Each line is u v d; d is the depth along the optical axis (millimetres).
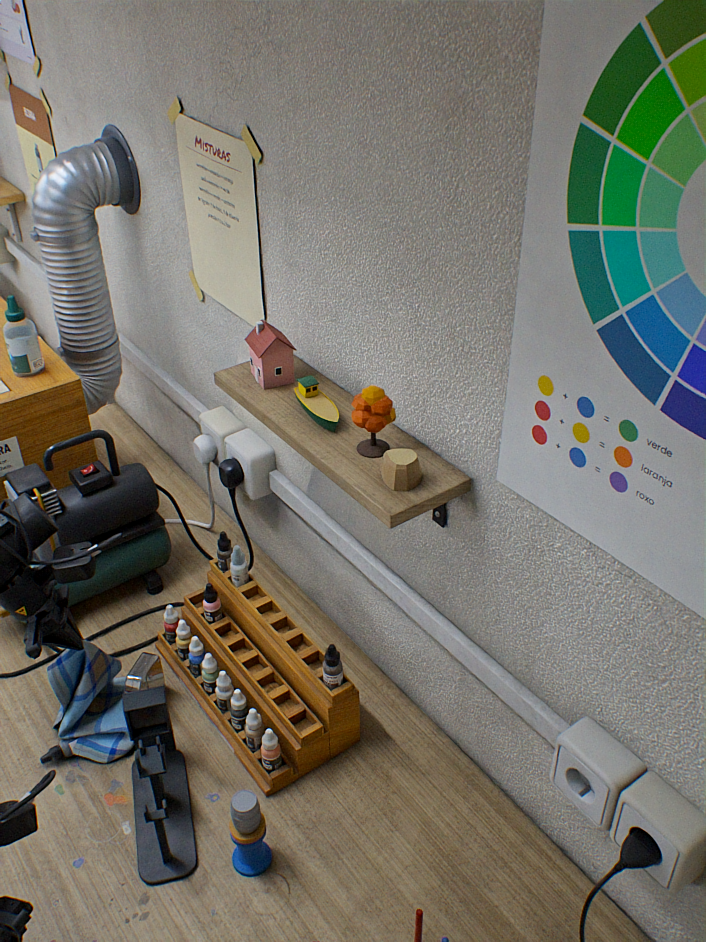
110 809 1163
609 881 1052
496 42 746
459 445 990
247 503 1571
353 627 1390
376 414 989
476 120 796
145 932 1032
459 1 763
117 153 1451
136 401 1883
